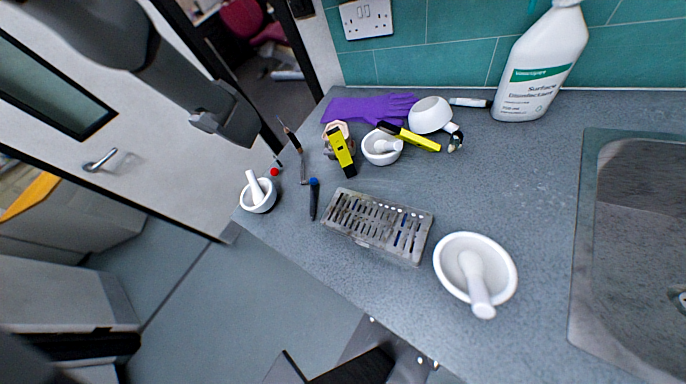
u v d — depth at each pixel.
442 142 0.475
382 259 0.378
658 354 0.325
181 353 1.354
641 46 0.347
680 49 0.330
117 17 0.205
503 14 0.401
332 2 0.546
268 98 3.078
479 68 0.494
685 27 0.313
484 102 0.476
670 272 0.369
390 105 0.582
